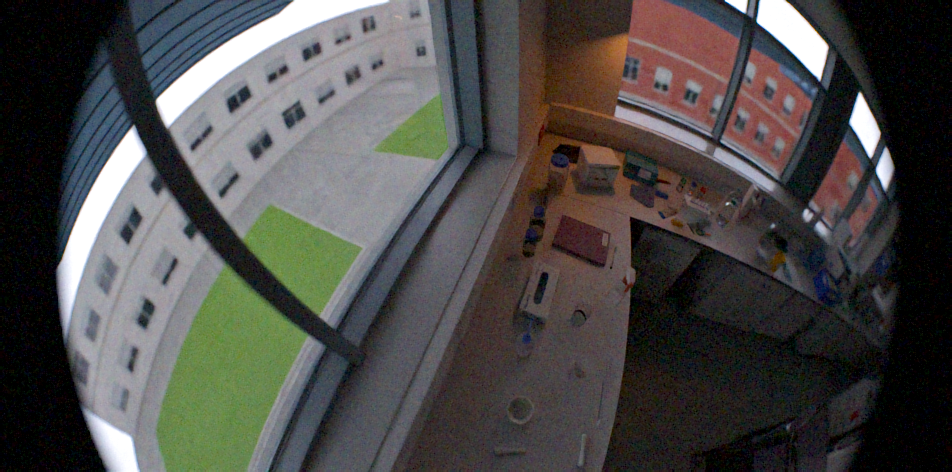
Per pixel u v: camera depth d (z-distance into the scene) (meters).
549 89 1.672
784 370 1.010
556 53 1.440
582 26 1.213
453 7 0.775
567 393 0.834
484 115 1.181
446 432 0.784
